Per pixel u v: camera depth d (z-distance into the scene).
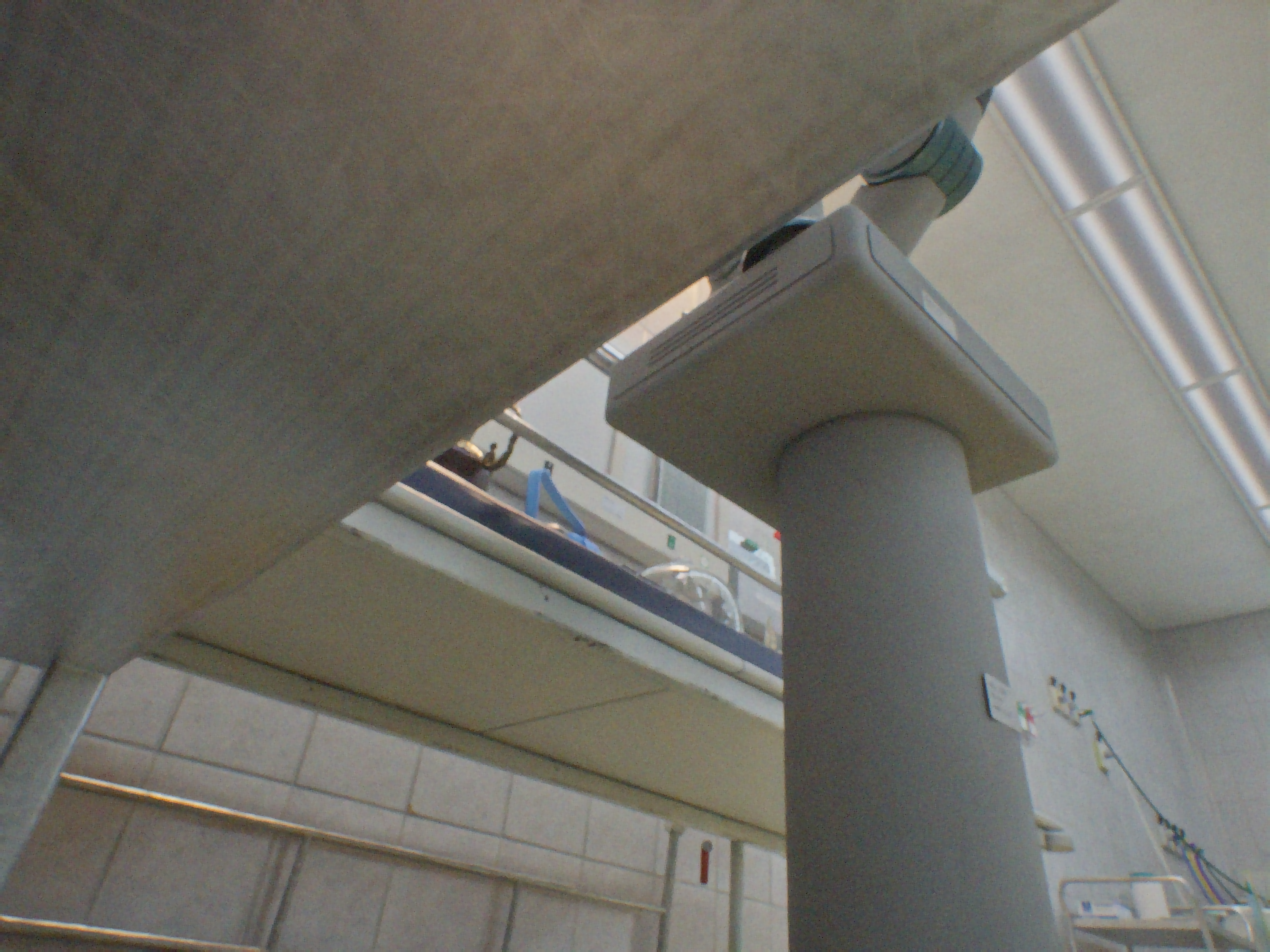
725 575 2.037
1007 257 3.057
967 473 0.674
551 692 1.083
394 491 0.678
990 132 2.644
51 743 0.335
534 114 0.106
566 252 0.125
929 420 0.667
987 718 0.523
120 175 0.122
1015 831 0.486
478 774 1.415
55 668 0.346
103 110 0.112
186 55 0.104
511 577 0.762
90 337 0.155
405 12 0.096
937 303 0.621
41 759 0.331
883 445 0.646
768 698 0.988
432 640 0.962
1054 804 3.273
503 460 0.926
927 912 0.451
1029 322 3.320
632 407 0.698
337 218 0.124
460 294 0.135
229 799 1.119
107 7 0.100
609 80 0.101
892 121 0.102
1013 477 0.725
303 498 0.201
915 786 0.490
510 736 1.298
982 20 0.091
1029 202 2.848
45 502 0.218
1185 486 4.149
